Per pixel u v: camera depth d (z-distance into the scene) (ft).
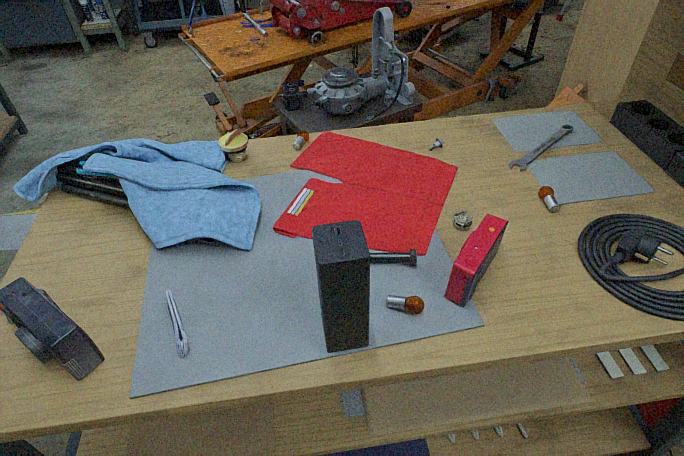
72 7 10.256
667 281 1.907
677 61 2.523
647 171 2.452
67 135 8.262
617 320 1.778
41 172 2.436
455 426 2.273
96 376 1.690
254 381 1.650
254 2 12.036
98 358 1.702
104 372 1.700
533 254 2.047
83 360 1.648
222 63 5.987
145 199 2.187
